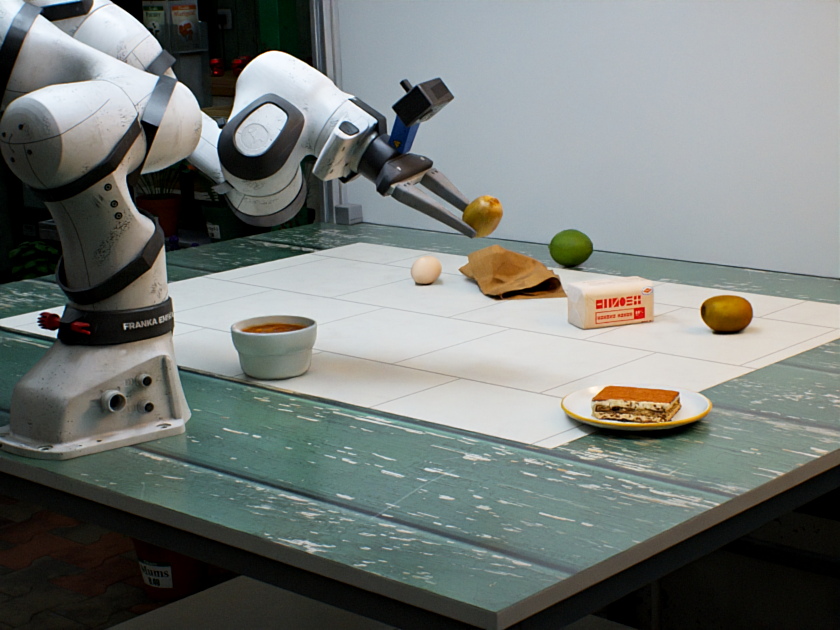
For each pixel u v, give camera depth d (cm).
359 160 198.5
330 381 202.3
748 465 164.7
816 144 250.0
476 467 167.0
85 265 179.9
